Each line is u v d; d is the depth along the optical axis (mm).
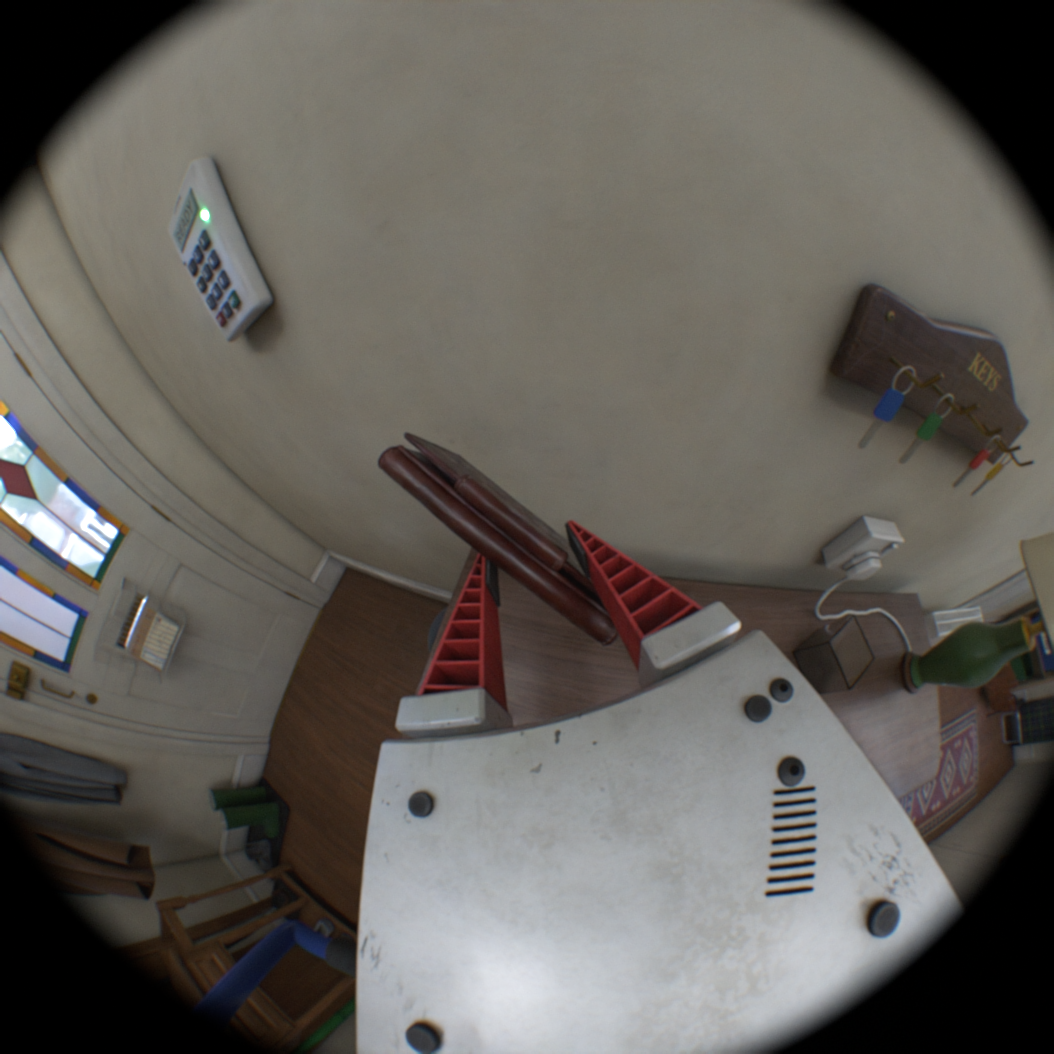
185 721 348
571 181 71
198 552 588
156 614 364
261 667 822
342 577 1369
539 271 121
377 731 822
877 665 134
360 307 157
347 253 117
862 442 85
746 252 69
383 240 111
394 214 95
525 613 346
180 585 499
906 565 148
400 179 75
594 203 79
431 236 109
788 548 244
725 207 55
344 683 969
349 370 217
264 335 185
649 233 85
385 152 57
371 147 52
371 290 144
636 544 341
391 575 1123
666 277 102
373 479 396
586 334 148
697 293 102
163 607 382
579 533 130
